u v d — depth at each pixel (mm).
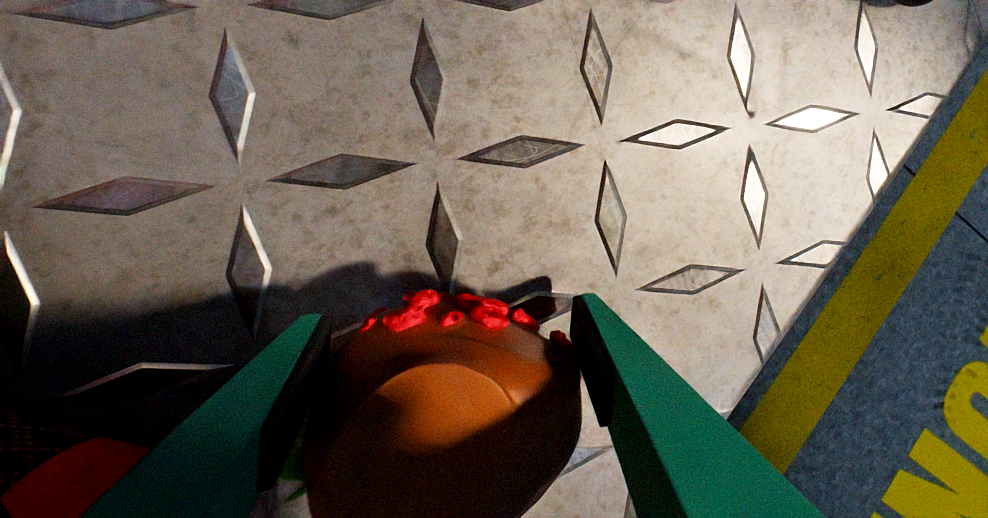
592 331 108
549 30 139
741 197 152
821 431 767
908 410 805
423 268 130
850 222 161
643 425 80
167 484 62
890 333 801
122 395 114
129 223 115
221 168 120
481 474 87
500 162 135
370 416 83
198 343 118
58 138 113
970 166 846
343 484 82
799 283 156
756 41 154
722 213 150
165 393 116
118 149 115
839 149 160
